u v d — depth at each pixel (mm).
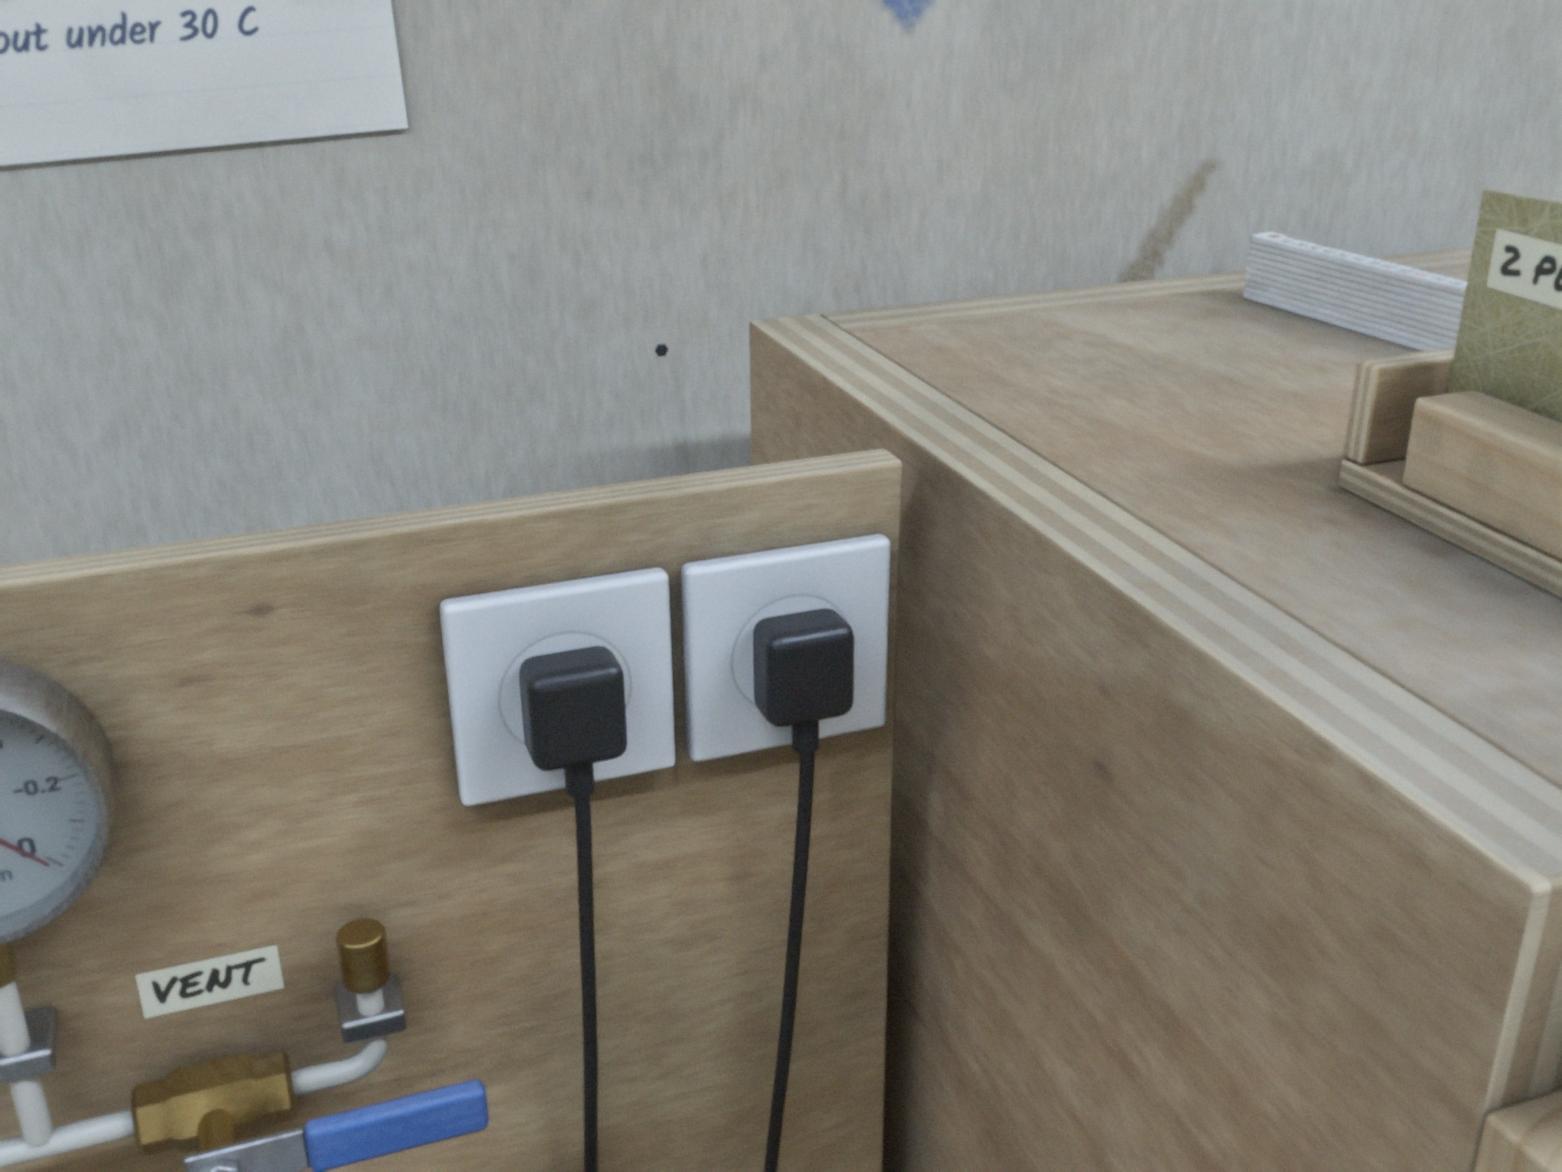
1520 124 1019
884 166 876
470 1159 661
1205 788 475
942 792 667
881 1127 740
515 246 821
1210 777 472
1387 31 956
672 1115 691
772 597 596
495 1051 644
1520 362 532
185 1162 545
